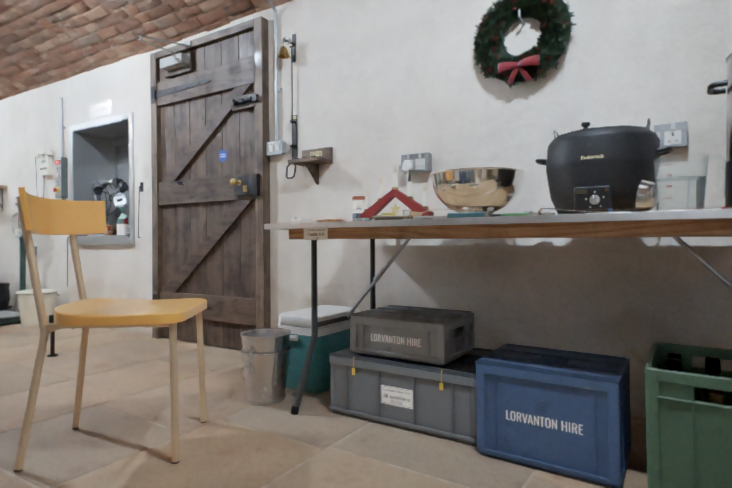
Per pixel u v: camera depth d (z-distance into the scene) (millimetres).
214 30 3168
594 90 1952
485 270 2194
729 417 1186
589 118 1962
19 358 2904
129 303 1732
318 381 2159
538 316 2070
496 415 1519
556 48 1952
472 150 2225
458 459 1517
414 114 2385
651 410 1263
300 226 1831
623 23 1899
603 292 1936
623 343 1900
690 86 1785
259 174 2870
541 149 2061
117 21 3372
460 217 1562
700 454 1217
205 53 3172
